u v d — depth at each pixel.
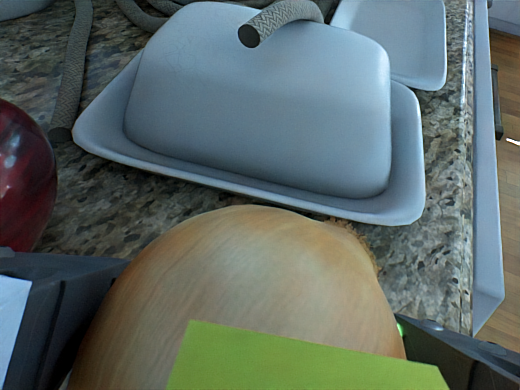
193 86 0.202
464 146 0.277
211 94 0.202
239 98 0.200
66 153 0.222
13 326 0.059
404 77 0.303
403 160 0.239
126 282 0.087
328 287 0.082
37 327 0.069
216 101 0.203
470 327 0.188
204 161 0.219
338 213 0.198
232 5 0.247
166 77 0.203
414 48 0.356
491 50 2.227
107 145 0.217
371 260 0.121
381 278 0.193
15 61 0.274
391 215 0.202
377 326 0.083
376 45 0.238
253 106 0.201
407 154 0.241
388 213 0.205
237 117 0.205
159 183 0.216
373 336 0.080
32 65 0.274
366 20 0.383
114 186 0.210
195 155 0.218
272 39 0.222
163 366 0.069
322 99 0.196
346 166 0.209
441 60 0.326
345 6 0.380
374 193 0.220
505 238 1.278
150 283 0.081
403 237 0.212
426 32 0.380
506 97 1.892
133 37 0.316
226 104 0.203
